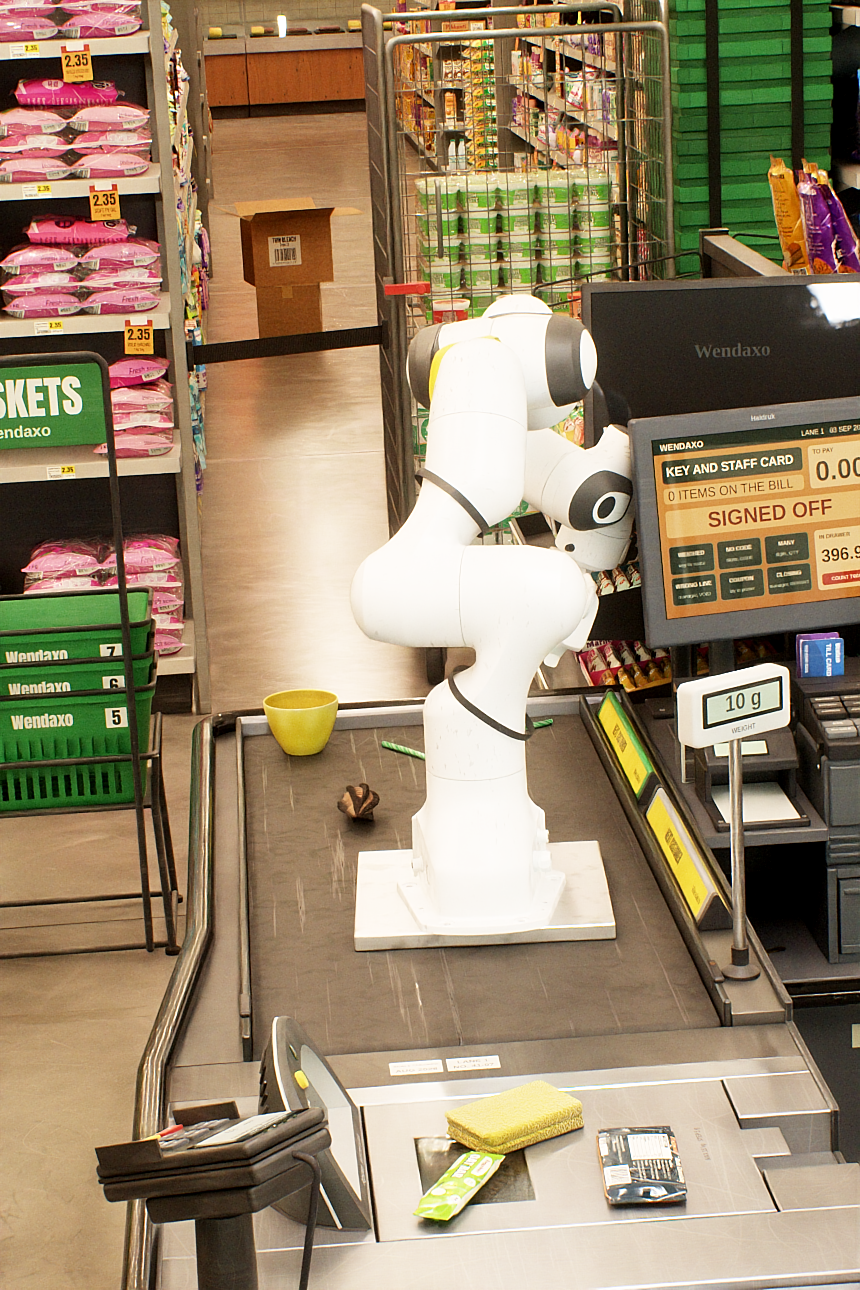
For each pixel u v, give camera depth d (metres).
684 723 2.752
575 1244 2.321
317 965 2.967
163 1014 2.791
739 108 7.005
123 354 7.355
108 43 6.720
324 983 2.915
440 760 3.051
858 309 3.707
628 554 3.683
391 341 7.010
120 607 5.267
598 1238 2.330
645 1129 2.515
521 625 2.988
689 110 6.997
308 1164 1.976
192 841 3.324
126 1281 2.252
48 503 7.439
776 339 3.719
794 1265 2.269
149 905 5.416
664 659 4.091
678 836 3.183
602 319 3.745
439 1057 2.714
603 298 3.744
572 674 4.253
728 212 7.058
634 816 3.338
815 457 3.588
